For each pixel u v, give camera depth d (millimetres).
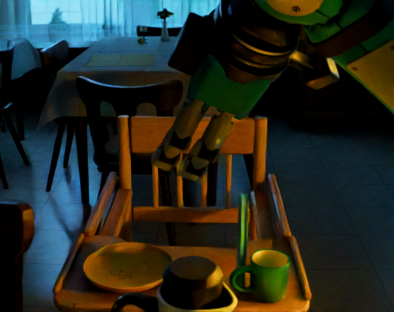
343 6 346
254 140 1366
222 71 402
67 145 3551
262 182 1381
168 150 479
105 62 3015
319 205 3093
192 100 446
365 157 3826
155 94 2242
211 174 3026
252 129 1348
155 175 1393
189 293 549
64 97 2823
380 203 3111
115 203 1312
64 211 3016
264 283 891
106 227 1197
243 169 3612
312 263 2507
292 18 351
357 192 3259
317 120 4470
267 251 938
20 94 4059
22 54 3856
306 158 3806
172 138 463
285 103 4696
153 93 2239
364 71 378
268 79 407
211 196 3072
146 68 2853
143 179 3451
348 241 2697
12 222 1144
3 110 3276
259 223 1216
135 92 2232
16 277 1173
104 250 1038
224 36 388
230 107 430
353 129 4444
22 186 3338
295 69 4402
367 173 3544
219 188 3321
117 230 1190
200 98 430
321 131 4388
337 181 3420
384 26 344
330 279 2378
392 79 377
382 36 351
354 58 371
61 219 2924
